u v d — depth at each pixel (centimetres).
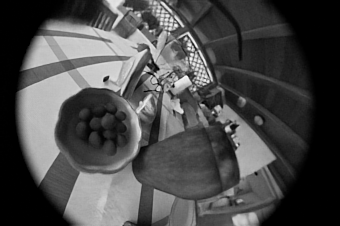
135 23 76.0
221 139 6.3
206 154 5.9
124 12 54.0
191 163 5.9
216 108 172.9
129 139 11.9
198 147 6.9
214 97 174.1
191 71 145.8
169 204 9.0
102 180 5.0
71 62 5.9
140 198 6.8
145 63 19.4
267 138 50.1
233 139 110.2
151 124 23.6
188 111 77.3
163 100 44.9
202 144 7.0
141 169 9.1
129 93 18.7
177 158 6.9
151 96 22.1
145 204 6.3
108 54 18.3
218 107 170.0
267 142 46.9
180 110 57.7
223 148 5.4
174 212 7.1
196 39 106.8
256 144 68.5
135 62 18.2
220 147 5.7
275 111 33.3
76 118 5.4
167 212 6.7
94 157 5.5
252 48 33.7
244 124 114.7
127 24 69.2
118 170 5.1
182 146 7.9
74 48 6.0
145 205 6.1
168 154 8.0
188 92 128.5
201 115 140.3
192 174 5.1
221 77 153.5
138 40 99.2
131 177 9.0
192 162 5.9
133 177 9.3
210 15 44.5
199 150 6.5
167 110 42.3
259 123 66.4
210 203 124.4
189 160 6.2
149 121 19.3
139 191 7.9
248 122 102.3
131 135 12.5
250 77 58.3
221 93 163.9
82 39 7.8
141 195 7.4
